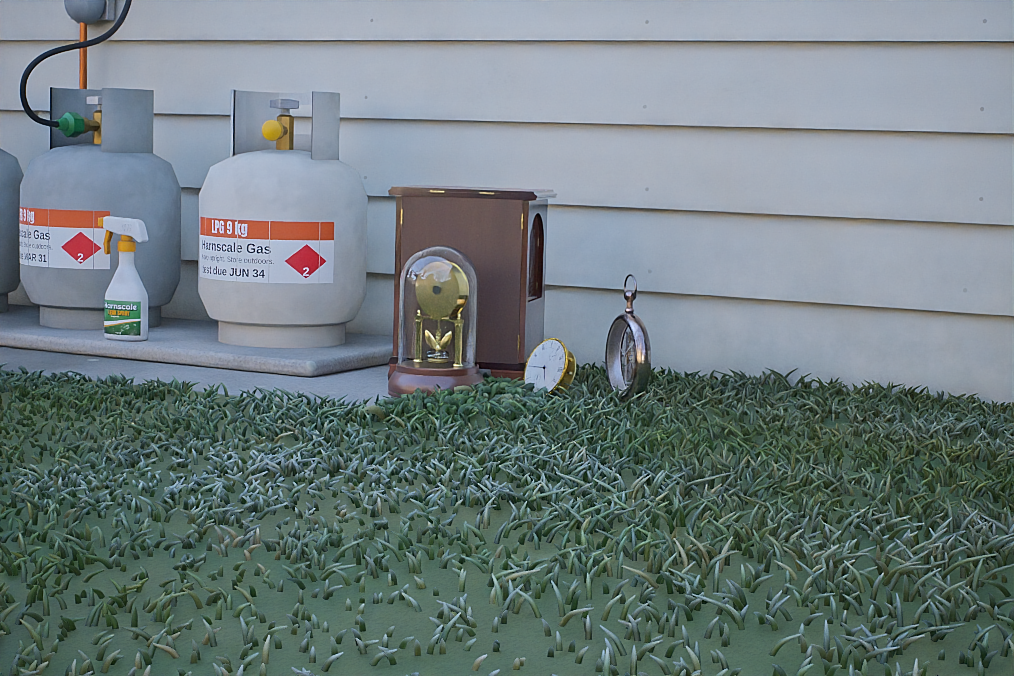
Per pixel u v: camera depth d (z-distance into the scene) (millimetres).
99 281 3530
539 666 1475
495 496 2085
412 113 3578
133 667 1439
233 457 2312
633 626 1560
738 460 2402
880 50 3161
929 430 2744
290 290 3321
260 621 1581
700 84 3310
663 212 3370
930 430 2696
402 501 2124
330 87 3664
